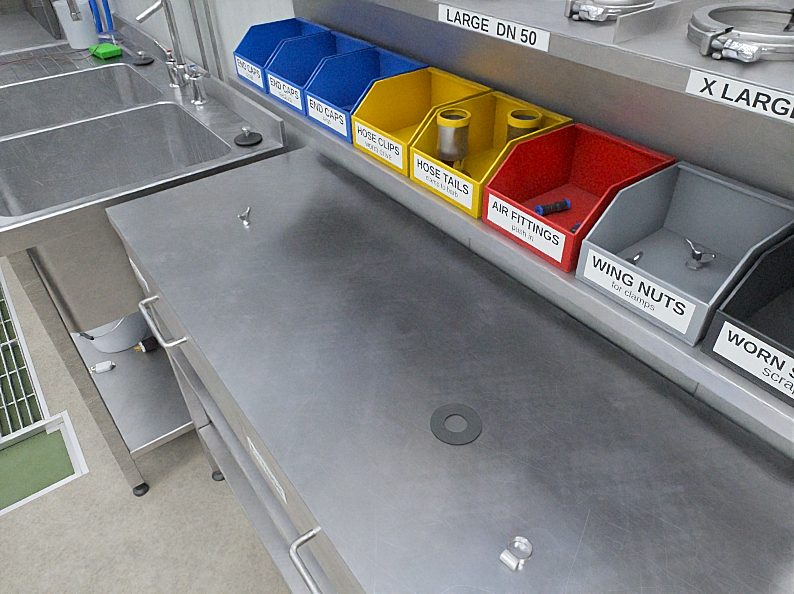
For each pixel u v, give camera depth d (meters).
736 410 0.714
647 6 0.515
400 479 0.647
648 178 0.577
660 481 0.637
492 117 0.801
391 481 0.646
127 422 1.642
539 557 0.574
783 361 0.444
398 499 0.628
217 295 0.919
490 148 0.831
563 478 0.643
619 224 0.587
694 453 0.664
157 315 1.297
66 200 1.588
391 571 0.567
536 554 0.576
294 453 0.679
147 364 1.823
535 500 0.623
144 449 1.583
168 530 1.574
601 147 0.681
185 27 1.815
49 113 1.864
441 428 0.698
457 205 0.707
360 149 0.846
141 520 1.600
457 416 0.715
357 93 0.979
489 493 0.631
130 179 1.663
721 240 0.604
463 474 0.650
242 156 1.319
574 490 0.631
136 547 1.539
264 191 1.187
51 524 1.597
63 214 1.146
